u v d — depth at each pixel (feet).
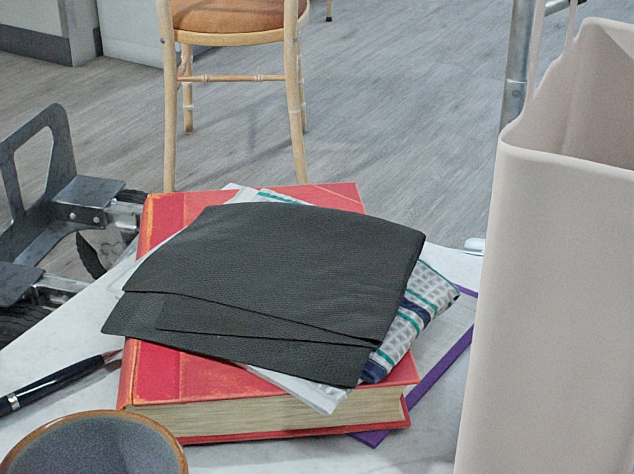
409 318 1.635
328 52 10.450
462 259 2.110
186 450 1.559
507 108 3.205
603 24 1.512
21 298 4.700
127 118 8.763
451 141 8.303
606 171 1.011
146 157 7.995
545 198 1.067
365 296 1.659
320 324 1.588
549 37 11.034
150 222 2.011
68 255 6.553
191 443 1.552
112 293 1.983
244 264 1.753
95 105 9.059
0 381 1.713
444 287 1.761
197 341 1.600
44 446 1.341
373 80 9.661
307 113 8.863
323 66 10.036
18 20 10.184
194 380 1.537
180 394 1.503
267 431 1.570
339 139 8.330
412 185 7.532
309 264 1.755
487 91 9.407
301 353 1.545
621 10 12.163
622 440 1.188
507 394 1.253
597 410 1.189
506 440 1.302
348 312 1.616
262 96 9.252
